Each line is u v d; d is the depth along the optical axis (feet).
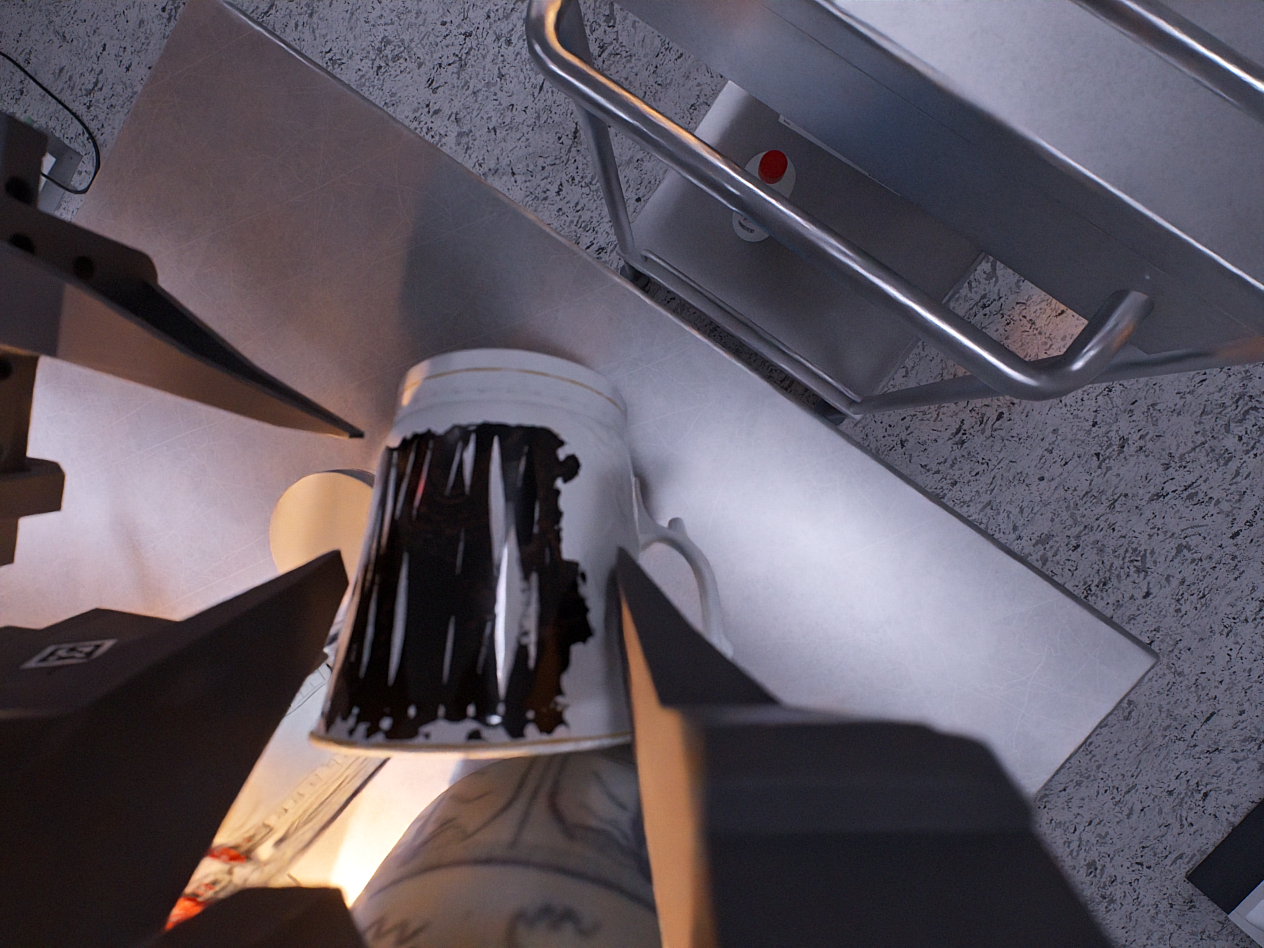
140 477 0.916
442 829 0.663
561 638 0.362
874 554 0.796
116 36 3.971
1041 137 0.732
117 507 0.925
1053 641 0.778
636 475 0.825
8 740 0.206
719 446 0.808
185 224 0.874
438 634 0.347
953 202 0.940
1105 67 0.718
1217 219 0.717
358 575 0.405
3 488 0.402
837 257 0.899
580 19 1.275
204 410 0.894
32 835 0.216
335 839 0.927
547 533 0.385
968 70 0.736
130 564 0.931
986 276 3.459
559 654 0.357
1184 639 3.490
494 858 0.586
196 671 0.284
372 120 0.829
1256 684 3.464
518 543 0.375
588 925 0.518
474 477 0.388
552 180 3.708
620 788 0.724
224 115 0.853
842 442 0.789
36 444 0.933
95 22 3.980
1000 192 0.854
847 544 0.799
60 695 0.239
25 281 0.344
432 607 0.354
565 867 0.577
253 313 0.873
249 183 0.857
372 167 0.834
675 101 3.584
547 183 3.713
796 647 0.818
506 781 0.725
